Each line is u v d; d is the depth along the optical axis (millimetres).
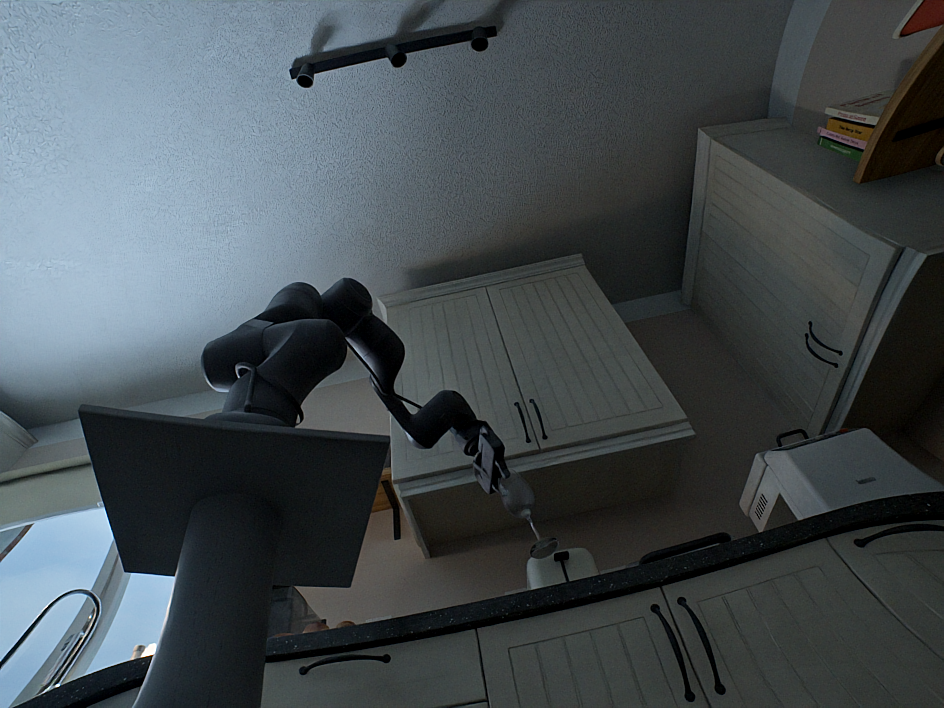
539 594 935
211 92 1768
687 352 2254
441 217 2197
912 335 1429
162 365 2468
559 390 1674
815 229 1490
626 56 1888
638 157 2151
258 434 561
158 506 614
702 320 2397
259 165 1962
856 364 1458
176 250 2121
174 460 568
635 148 2125
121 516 619
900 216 1327
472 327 2023
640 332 2409
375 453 606
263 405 743
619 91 1970
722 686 769
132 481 581
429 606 1569
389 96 1876
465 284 2256
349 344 1224
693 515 1658
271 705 858
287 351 835
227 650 474
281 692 874
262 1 1615
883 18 1584
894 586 852
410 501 1534
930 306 1363
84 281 2132
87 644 1752
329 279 2308
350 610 1595
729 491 1700
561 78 1915
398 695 849
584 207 2261
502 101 1942
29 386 2427
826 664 782
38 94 1703
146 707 432
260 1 1614
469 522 1683
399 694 850
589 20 1793
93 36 1621
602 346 1809
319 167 2000
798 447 1223
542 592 937
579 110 1999
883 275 1270
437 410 1337
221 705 436
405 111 1917
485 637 909
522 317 2024
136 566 691
